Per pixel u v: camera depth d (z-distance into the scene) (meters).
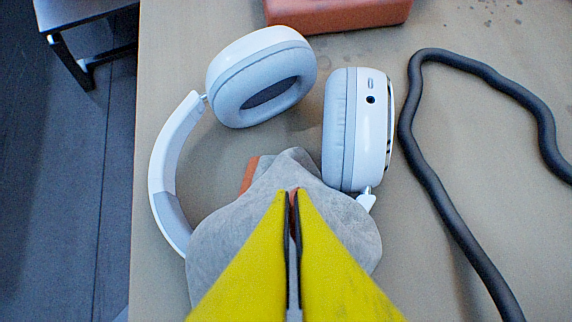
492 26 0.376
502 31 0.373
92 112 1.444
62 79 1.524
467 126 0.323
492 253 0.272
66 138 1.392
